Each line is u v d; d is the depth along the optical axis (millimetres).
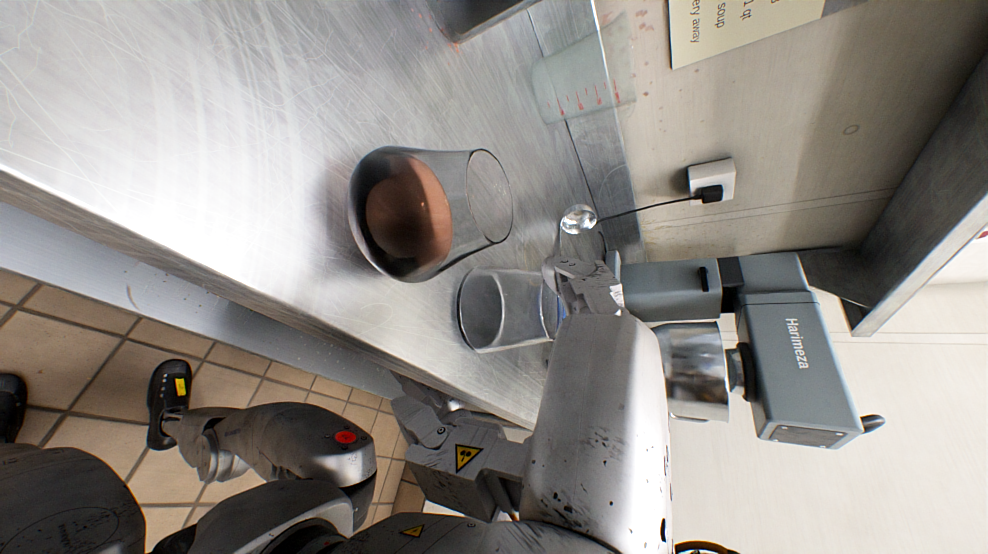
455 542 232
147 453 734
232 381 882
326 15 200
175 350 788
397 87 250
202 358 831
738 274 767
